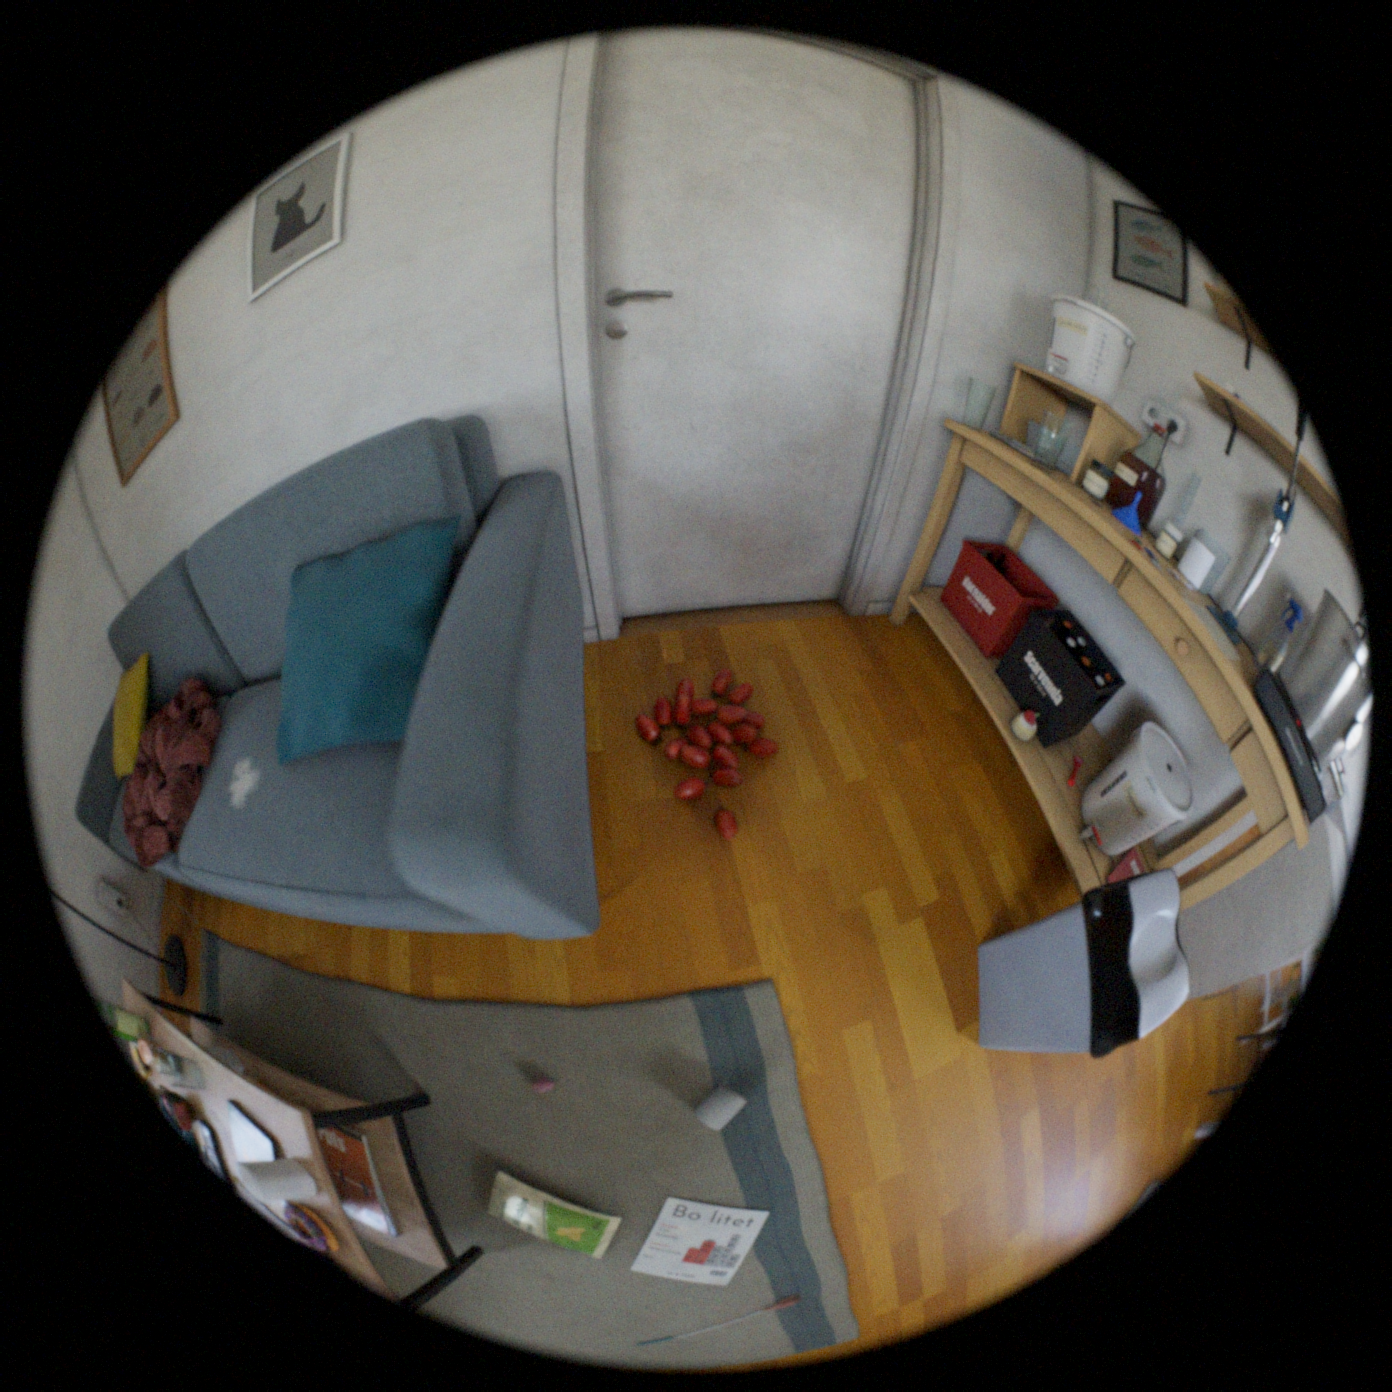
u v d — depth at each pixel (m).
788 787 1.000
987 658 1.096
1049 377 0.571
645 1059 0.591
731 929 0.781
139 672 0.373
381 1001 0.572
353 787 0.478
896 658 1.302
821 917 0.793
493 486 0.752
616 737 1.081
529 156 0.208
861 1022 0.634
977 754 1.060
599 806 0.955
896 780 1.011
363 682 0.477
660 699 1.090
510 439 0.766
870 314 0.671
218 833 0.370
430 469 0.529
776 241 0.512
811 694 1.191
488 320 0.526
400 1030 0.540
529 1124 0.461
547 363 0.647
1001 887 0.798
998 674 1.048
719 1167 0.426
